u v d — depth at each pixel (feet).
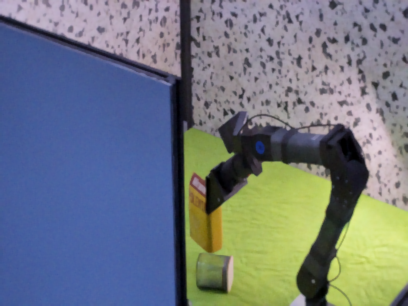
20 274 6.331
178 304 5.441
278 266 8.817
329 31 9.549
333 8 9.443
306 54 9.808
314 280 7.714
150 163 5.221
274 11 9.915
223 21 10.388
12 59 5.747
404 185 9.482
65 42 5.516
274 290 8.515
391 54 9.164
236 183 8.025
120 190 5.441
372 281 8.589
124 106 5.227
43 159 5.820
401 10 8.959
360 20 9.281
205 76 10.776
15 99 5.836
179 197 5.267
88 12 9.384
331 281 7.826
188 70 10.865
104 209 5.579
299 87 9.983
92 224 5.689
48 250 6.049
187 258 8.949
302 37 9.781
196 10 10.589
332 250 7.597
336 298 8.397
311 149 7.373
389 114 9.367
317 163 7.411
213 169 8.138
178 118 5.104
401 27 9.010
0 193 6.218
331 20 9.497
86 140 5.511
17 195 6.101
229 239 9.199
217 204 8.192
